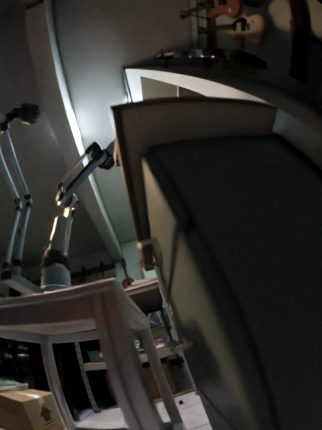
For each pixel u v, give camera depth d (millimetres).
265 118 246
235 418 72
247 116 239
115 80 1564
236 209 161
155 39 1219
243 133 267
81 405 663
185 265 157
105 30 1000
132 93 1479
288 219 149
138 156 258
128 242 4223
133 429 97
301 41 258
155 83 1119
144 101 200
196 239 146
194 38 1197
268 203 164
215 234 146
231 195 174
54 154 2057
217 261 131
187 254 142
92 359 937
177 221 160
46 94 1140
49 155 2037
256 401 56
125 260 3929
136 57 1382
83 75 1393
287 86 654
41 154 1975
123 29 1039
